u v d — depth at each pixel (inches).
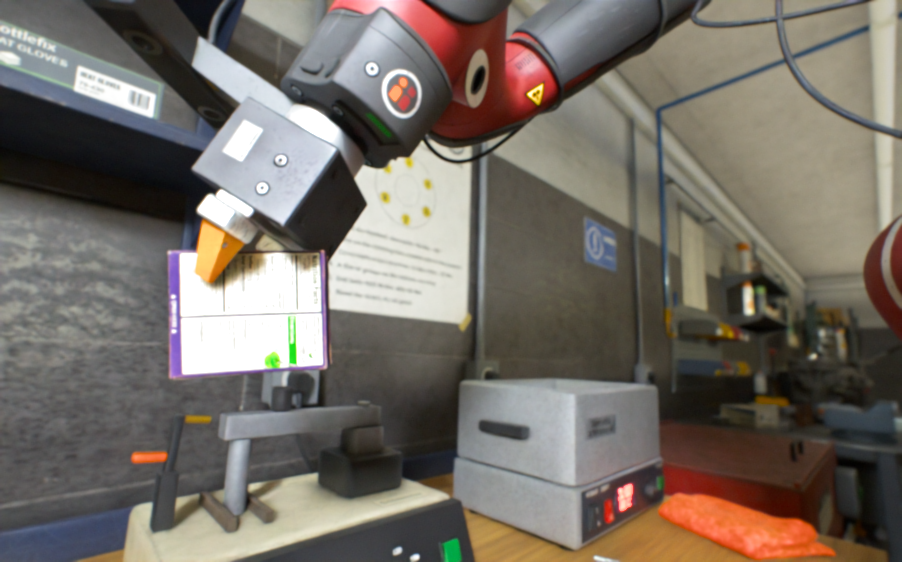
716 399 101.40
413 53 8.52
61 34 22.42
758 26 64.89
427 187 39.99
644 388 29.92
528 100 15.46
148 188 24.45
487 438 27.22
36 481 20.36
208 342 9.25
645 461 29.01
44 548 19.71
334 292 32.24
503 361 45.81
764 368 139.38
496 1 10.39
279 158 8.73
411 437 36.26
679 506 27.80
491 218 46.43
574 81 15.81
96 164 21.49
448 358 40.11
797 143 97.91
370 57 8.26
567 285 56.60
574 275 58.14
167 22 9.42
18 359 20.27
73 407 21.44
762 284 121.66
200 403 25.36
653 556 22.85
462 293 42.12
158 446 23.74
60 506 20.85
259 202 8.60
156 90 19.45
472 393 28.66
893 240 12.75
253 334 9.48
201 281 9.28
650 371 68.49
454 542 18.14
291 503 18.08
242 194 8.64
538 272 51.98
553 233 55.22
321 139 8.83
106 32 23.75
